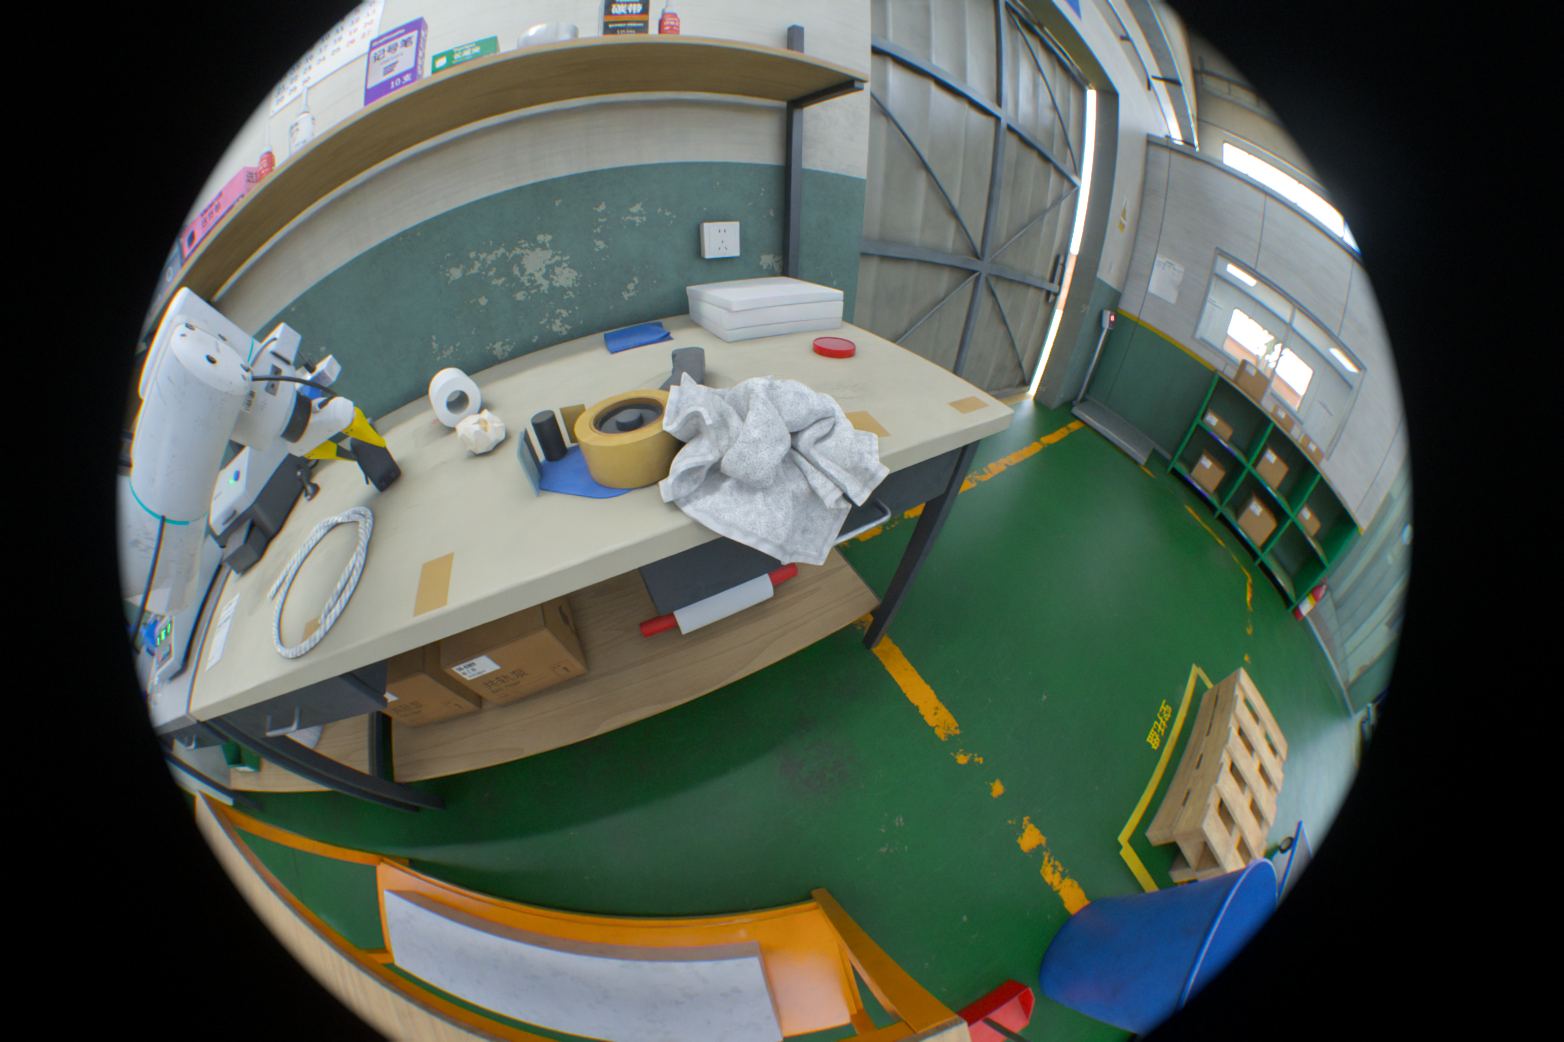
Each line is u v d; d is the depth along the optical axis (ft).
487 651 1.852
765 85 1.311
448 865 1.396
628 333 2.172
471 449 1.204
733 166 1.941
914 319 5.100
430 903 0.802
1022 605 3.694
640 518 0.978
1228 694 1.558
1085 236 4.716
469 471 1.154
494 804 2.031
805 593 3.172
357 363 1.388
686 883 1.836
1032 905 1.294
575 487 1.063
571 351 2.092
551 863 1.765
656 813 2.271
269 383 0.327
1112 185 3.297
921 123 2.729
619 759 2.588
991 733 2.668
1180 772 1.548
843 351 1.829
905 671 3.238
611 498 1.037
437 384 1.294
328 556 0.785
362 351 1.372
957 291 4.884
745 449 0.904
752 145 1.858
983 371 6.922
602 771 2.486
